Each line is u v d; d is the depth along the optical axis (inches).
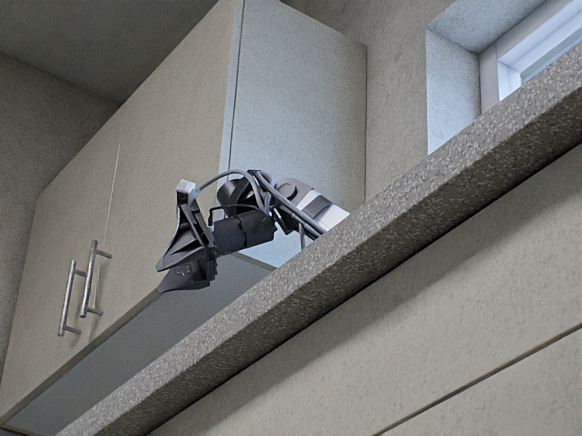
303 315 44.03
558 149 35.67
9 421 104.50
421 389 37.23
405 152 88.68
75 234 104.78
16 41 123.87
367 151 93.40
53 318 101.69
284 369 44.62
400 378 38.35
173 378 48.51
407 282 39.96
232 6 93.04
